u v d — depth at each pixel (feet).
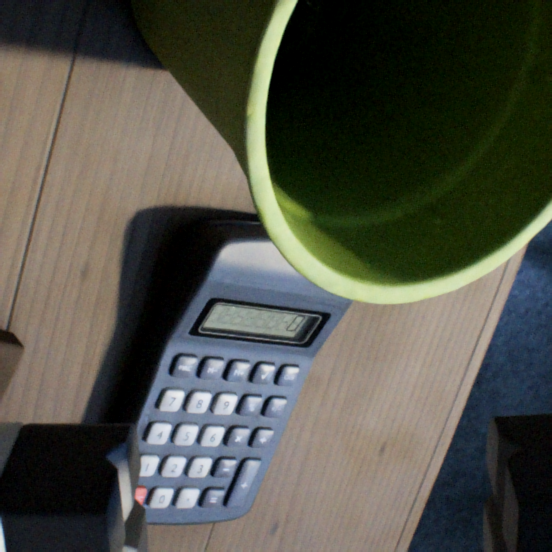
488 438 0.351
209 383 1.402
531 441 0.325
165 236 1.329
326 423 1.600
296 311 1.400
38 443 0.334
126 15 1.185
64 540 0.304
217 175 1.329
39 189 1.221
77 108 1.203
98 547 0.305
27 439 0.336
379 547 1.782
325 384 1.566
